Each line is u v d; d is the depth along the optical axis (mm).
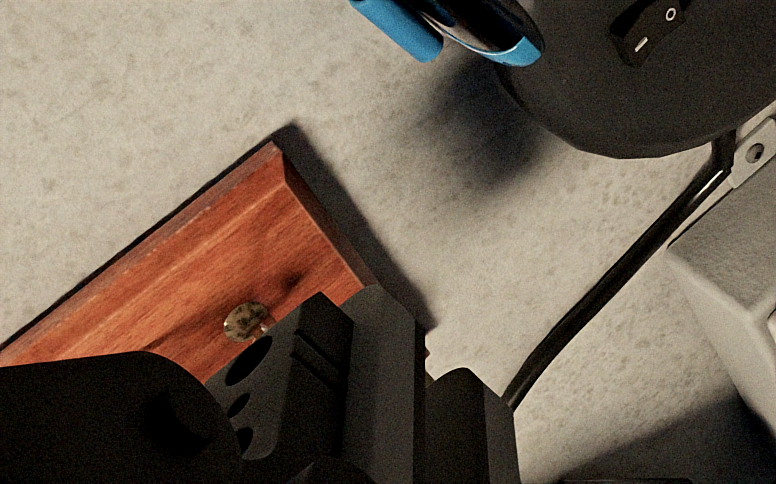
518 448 482
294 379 120
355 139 373
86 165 334
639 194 445
